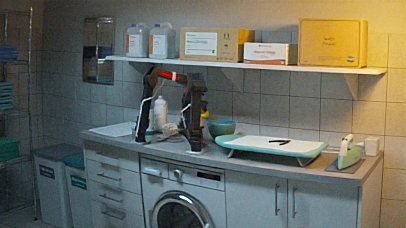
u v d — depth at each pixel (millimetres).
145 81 2417
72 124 3296
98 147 2474
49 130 3391
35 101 3336
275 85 2777
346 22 2339
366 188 2119
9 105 2799
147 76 2417
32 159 2898
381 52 2604
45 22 3407
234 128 2633
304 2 2733
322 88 2697
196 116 2285
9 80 3066
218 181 2237
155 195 2361
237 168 2155
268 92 2790
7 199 2995
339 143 2668
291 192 2121
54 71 3361
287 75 2756
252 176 2177
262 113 2801
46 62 3395
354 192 2038
